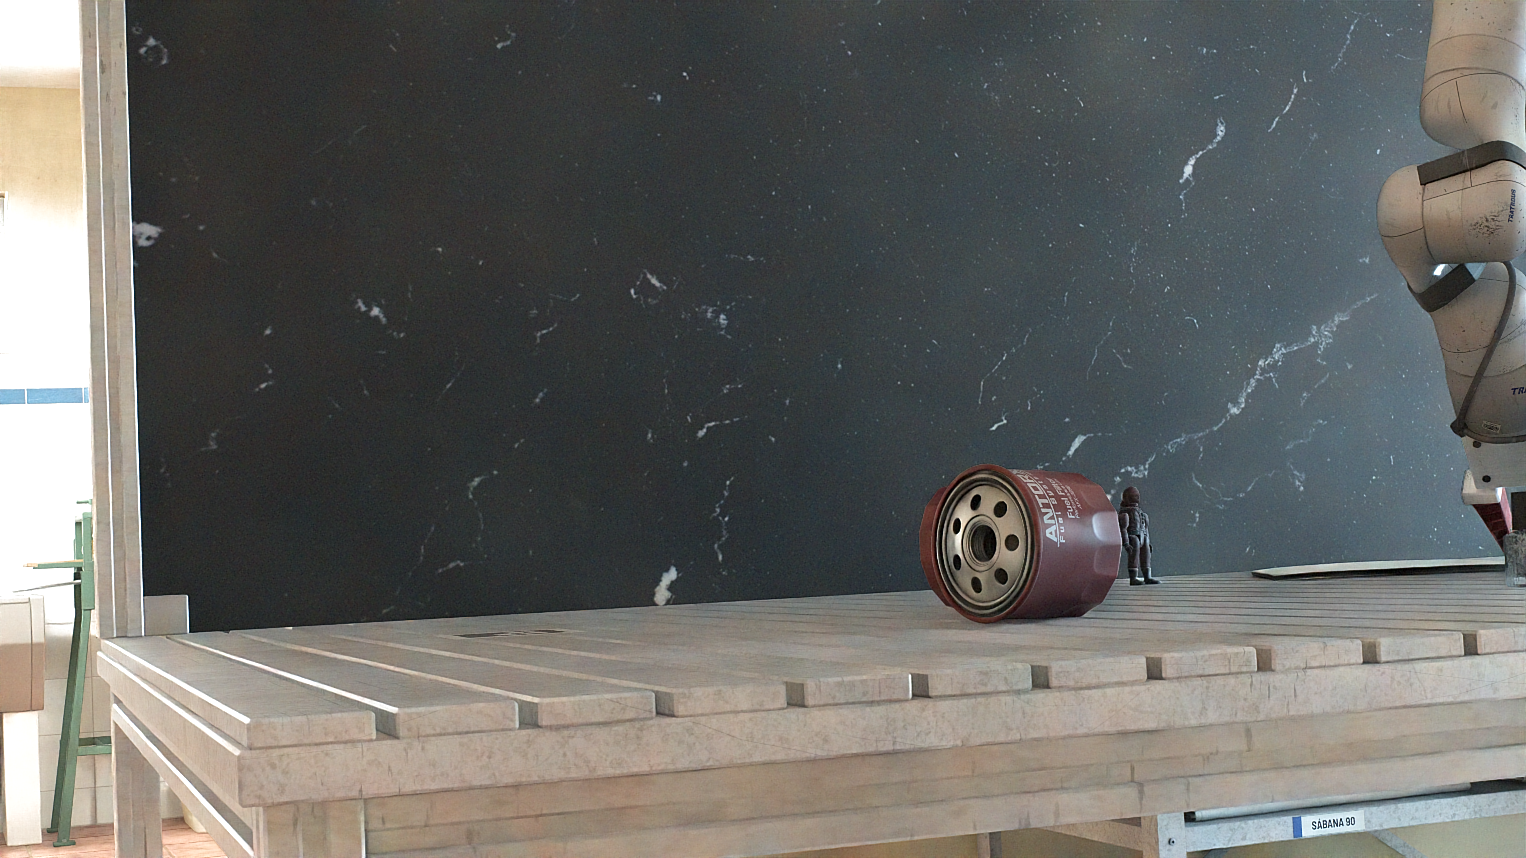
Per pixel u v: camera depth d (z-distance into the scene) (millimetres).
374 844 850
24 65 7599
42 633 7151
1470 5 1473
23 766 7342
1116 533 1364
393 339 2066
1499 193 1409
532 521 2100
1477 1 1471
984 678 926
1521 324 1473
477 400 2090
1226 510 2370
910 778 921
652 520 2142
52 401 7885
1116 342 2338
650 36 2179
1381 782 1003
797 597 2189
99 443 1928
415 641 1519
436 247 2087
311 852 841
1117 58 2364
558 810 867
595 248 2143
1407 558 2448
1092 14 2358
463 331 2090
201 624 1986
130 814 1905
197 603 1986
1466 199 1418
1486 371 1493
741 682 901
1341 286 2444
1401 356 2465
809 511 2201
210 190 2017
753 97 2213
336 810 837
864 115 2254
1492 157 1417
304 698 933
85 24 1950
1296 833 2435
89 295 1935
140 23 2006
